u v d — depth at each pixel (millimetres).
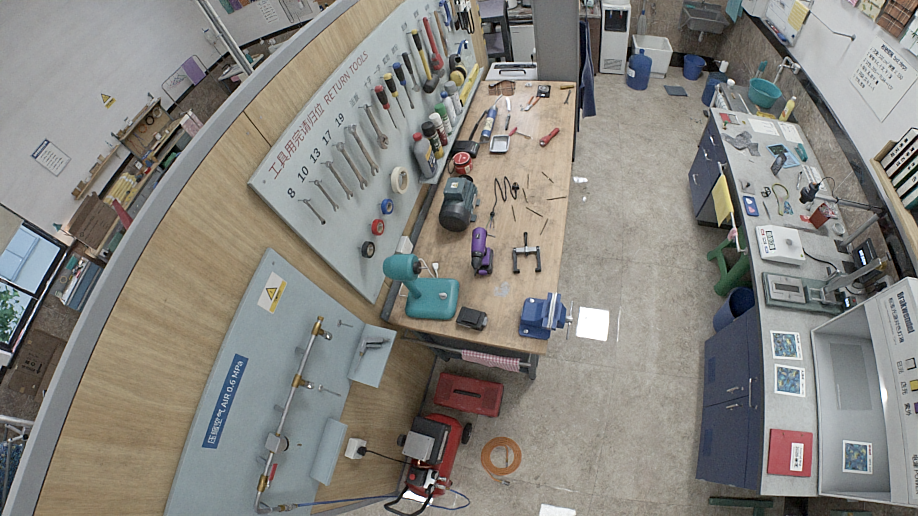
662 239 2279
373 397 1464
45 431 303
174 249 562
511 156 1827
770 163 1490
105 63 2830
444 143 1657
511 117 2004
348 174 1080
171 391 562
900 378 532
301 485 968
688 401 1707
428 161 1491
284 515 877
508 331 1346
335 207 1000
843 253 1126
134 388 478
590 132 2975
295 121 812
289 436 918
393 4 1137
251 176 729
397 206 1433
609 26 2962
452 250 1600
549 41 1912
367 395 1411
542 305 1262
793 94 1605
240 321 734
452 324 1415
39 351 2483
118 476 419
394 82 1160
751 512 1259
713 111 1780
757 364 1128
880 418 734
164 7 3330
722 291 1933
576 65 2011
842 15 1009
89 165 2996
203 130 587
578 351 2047
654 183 2536
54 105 2368
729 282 1844
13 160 2055
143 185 3463
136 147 3592
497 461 1822
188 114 2933
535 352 1286
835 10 1051
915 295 529
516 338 1324
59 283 2760
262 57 4471
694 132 2721
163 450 528
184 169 555
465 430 1837
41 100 2203
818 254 1172
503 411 1969
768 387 998
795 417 902
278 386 872
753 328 1220
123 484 425
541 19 1787
